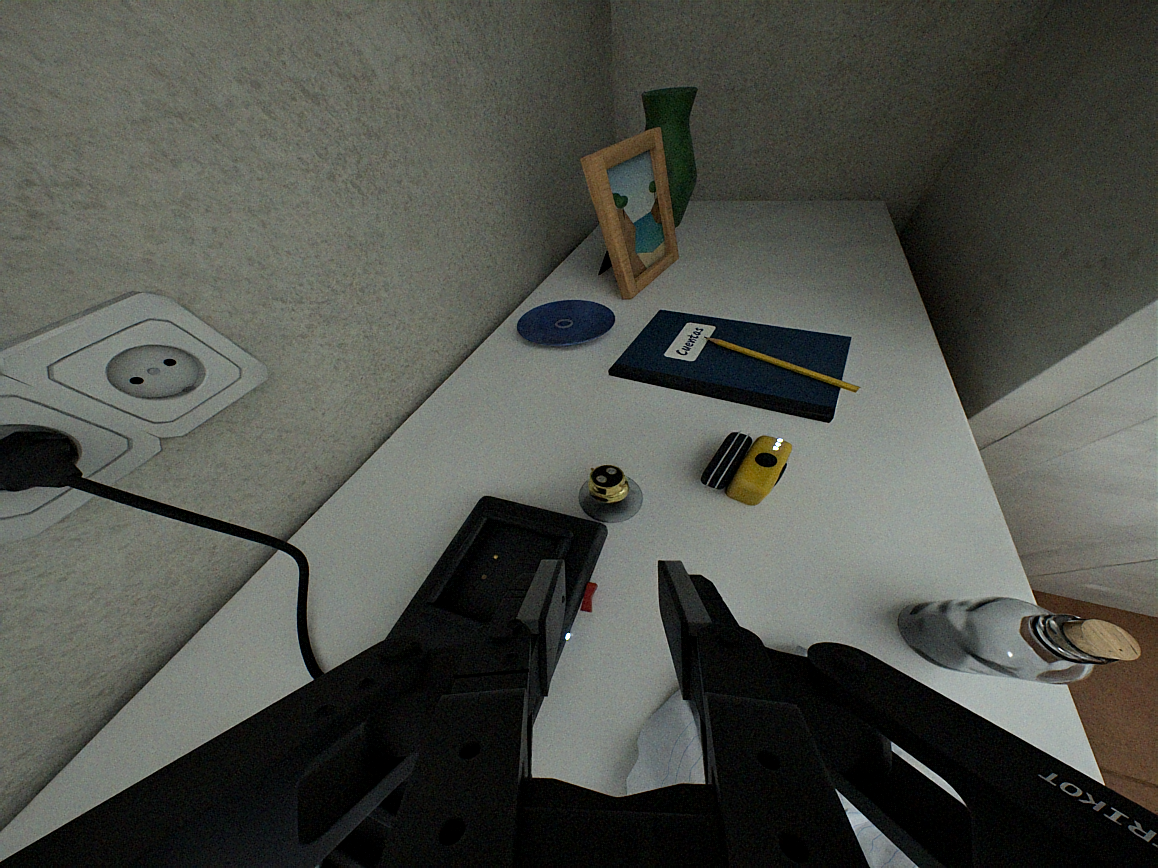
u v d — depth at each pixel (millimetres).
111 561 215
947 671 203
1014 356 371
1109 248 306
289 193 248
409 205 336
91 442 188
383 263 327
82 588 206
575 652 225
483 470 328
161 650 249
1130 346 294
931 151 620
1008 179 456
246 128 219
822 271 522
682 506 287
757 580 244
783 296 485
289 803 50
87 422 185
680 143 558
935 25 508
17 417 165
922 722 54
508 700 54
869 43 537
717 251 598
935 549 248
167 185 196
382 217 315
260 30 214
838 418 334
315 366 295
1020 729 185
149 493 222
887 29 522
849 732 61
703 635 75
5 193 155
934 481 282
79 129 167
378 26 272
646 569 256
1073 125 379
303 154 250
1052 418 374
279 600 263
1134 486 428
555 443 343
